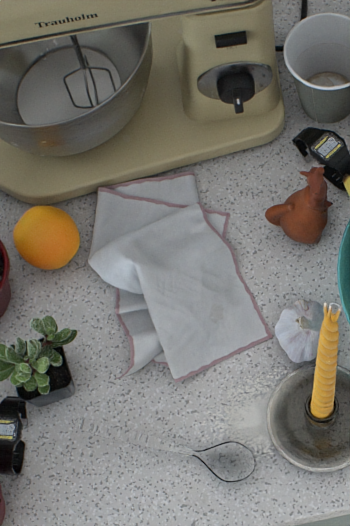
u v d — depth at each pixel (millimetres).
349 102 1278
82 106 1266
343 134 1319
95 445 1241
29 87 1286
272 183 1305
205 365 1256
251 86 1212
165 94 1297
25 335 1267
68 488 1231
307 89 1233
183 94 1291
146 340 1230
